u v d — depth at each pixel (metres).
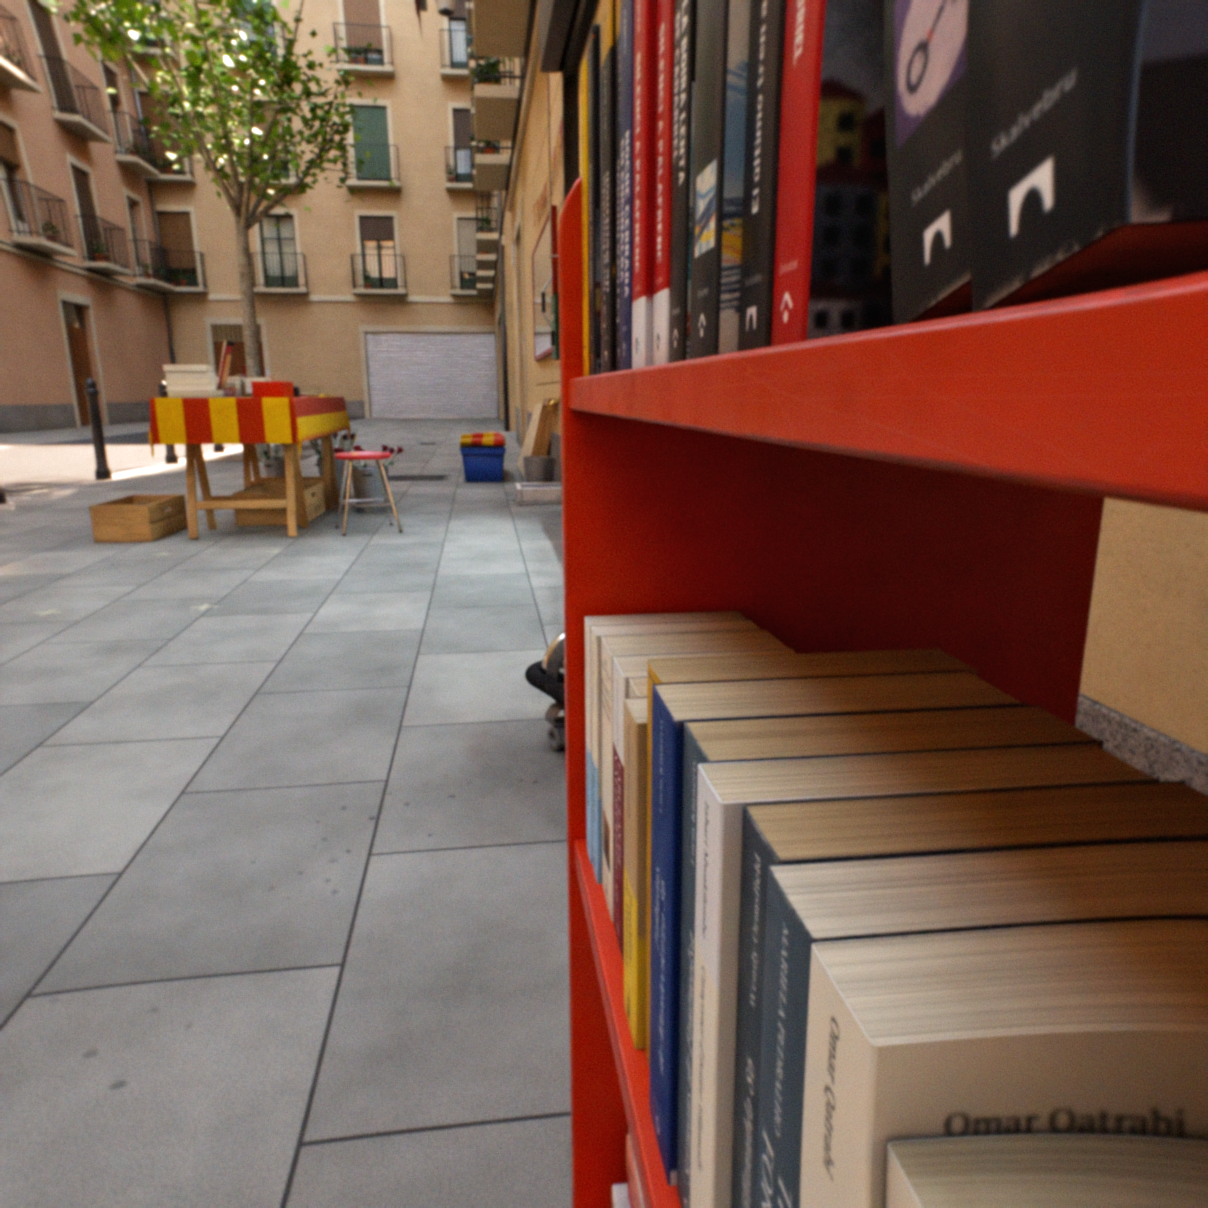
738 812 0.264
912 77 0.144
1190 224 0.095
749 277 0.233
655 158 0.340
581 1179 0.738
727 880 0.269
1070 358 0.090
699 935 0.297
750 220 0.231
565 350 0.583
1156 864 0.230
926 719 0.330
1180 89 0.093
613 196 0.434
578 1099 0.720
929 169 0.139
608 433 0.599
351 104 10.722
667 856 0.350
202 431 4.625
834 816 0.255
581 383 0.512
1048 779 0.279
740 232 0.240
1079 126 0.098
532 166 8.984
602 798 0.584
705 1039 0.294
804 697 0.353
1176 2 0.093
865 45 0.187
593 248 0.491
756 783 0.276
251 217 10.338
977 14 0.117
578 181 0.561
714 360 0.226
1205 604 0.796
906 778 0.280
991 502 0.643
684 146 0.297
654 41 0.335
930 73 0.138
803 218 0.197
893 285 0.152
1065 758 0.294
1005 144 0.111
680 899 0.346
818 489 0.626
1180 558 0.821
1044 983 0.184
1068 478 0.092
